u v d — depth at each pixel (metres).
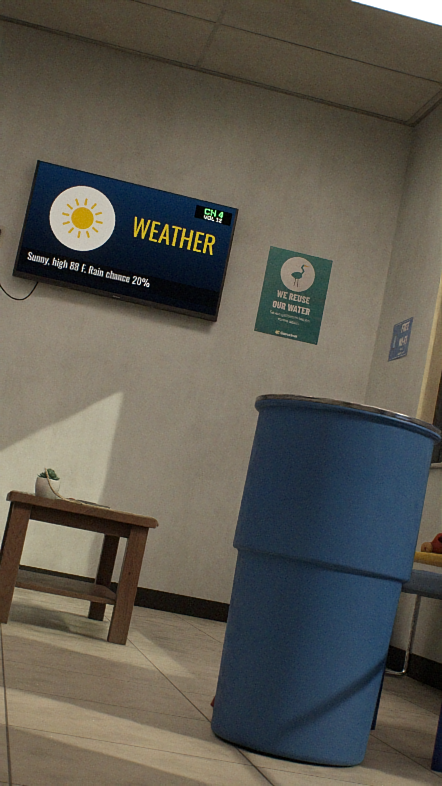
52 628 4.126
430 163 6.342
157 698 2.872
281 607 2.370
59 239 6.300
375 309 6.664
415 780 2.407
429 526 5.225
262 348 6.527
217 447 6.435
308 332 6.580
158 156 6.514
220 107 6.602
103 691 2.810
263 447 2.482
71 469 6.283
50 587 4.050
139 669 3.405
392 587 2.431
